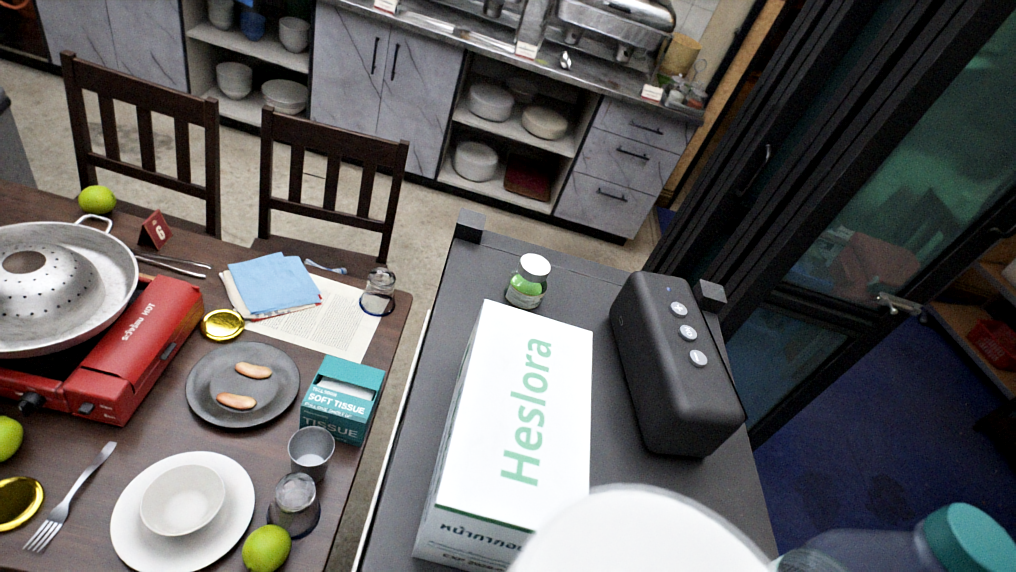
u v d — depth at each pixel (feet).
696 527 0.664
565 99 10.407
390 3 7.728
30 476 2.876
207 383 3.479
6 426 2.825
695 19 9.307
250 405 3.443
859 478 7.872
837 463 7.958
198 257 4.198
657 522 0.655
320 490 3.236
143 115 5.097
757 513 1.620
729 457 1.739
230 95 9.325
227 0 8.602
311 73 8.538
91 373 3.029
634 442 1.677
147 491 2.808
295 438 3.164
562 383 1.392
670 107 8.199
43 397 3.002
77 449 3.028
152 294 3.485
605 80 8.290
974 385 10.342
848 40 4.060
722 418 1.528
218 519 2.963
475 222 2.119
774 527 6.890
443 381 1.639
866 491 7.736
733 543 0.662
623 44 8.674
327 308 4.197
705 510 1.578
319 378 3.566
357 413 3.339
